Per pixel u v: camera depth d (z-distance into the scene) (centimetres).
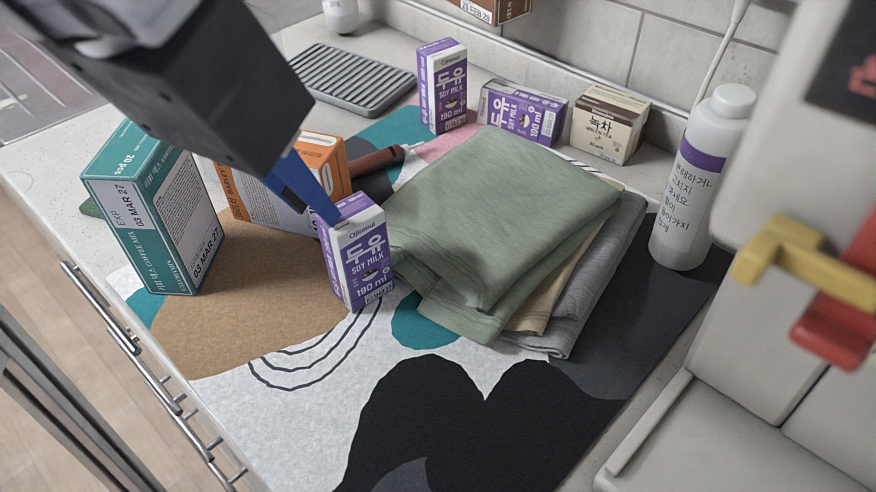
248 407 50.6
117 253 64.2
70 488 133.7
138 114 35.6
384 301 58.0
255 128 33.1
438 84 71.5
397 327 55.9
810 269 22.4
